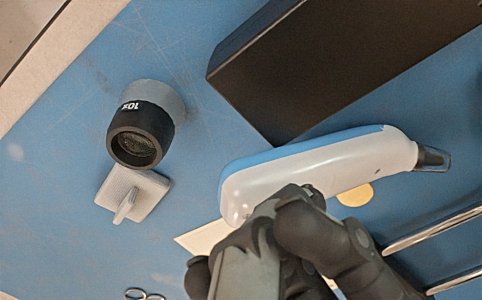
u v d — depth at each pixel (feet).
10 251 1.181
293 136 0.639
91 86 0.747
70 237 1.105
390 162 0.716
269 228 0.375
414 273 1.143
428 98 0.724
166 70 0.715
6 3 3.287
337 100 0.587
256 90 0.583
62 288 1.325
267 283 0.326
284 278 0.353
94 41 0.681
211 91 0.741
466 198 0.908
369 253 0.363
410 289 1.048
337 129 0.787
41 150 0.872
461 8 0.480
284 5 0.521
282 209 0.340
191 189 0.934
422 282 1.176
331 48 0.530
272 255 0.353
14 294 1.387
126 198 0.866
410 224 0.984
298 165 0.616
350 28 0.508
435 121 0.760
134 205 0.928
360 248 0.354
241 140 0.821
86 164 0.895
